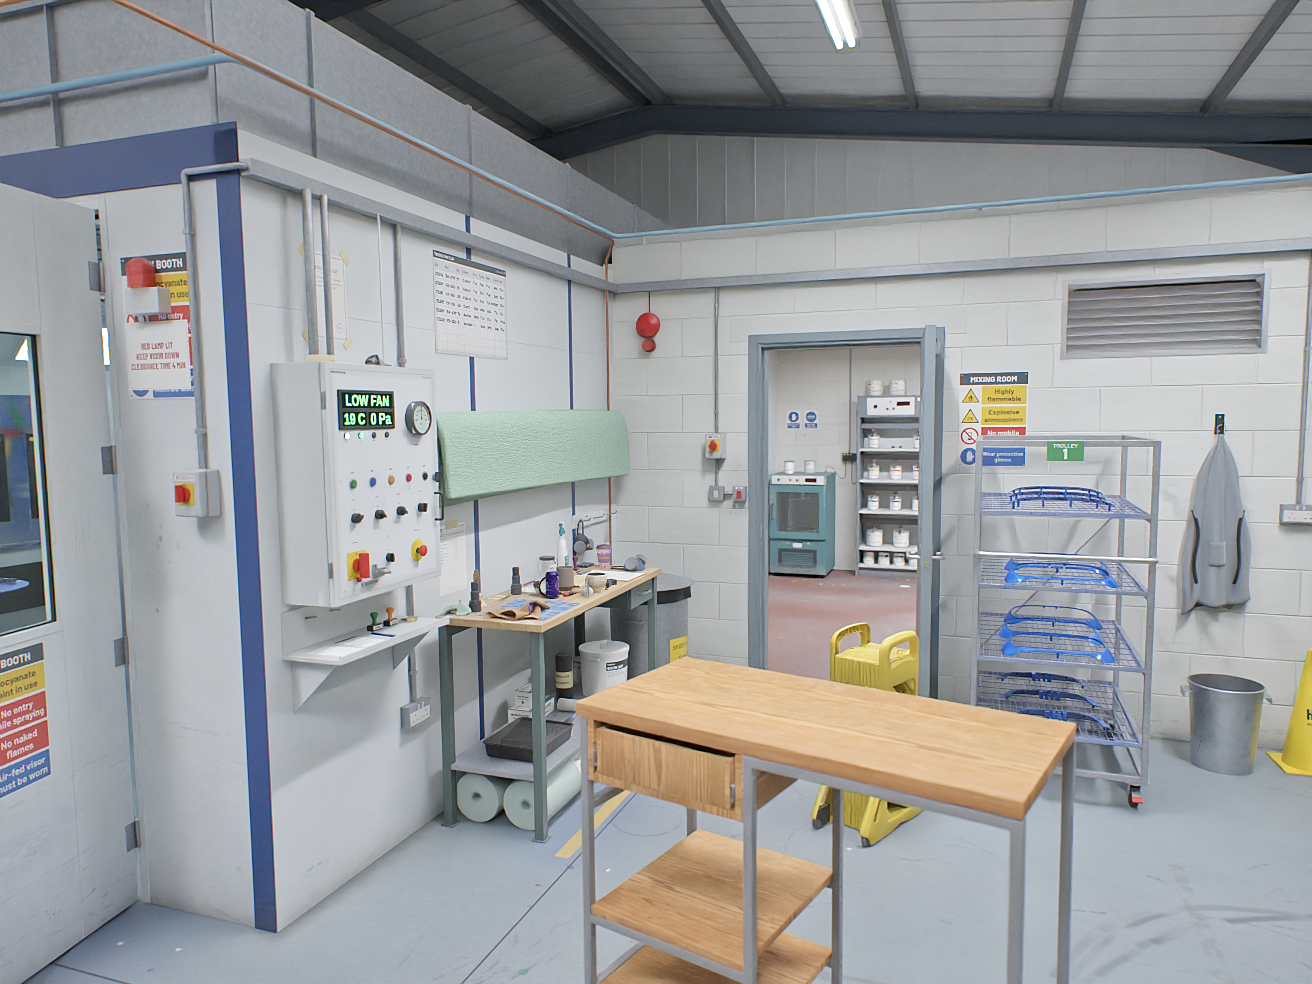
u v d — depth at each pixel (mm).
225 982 2714
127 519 3041
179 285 2868
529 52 8534
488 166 4232
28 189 3052
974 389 4812
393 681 3520
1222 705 4148
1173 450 4519
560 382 4836
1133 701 4685
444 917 3047
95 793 2971
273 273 2886
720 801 1984
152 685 3069
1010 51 7556
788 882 2332
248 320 2793
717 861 2445
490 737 3838
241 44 2836
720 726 2023
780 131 9428
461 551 3955
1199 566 4491
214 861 3042
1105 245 4542
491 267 4135
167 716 3058
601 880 3277
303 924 3017
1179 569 4557
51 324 2788
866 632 3878
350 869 3306
